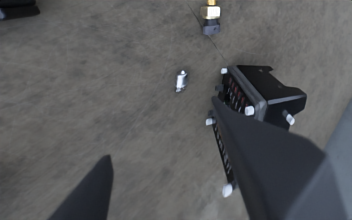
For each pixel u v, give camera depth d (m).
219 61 0.216
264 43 0.266
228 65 0.227
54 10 0.120
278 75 0.302
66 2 0.123
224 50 0.219
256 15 0.247
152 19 0.161
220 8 0.184
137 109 0.163
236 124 0.061
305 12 0.330
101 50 0.140
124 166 0.163
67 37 0.126
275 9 0.272
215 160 0.235
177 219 0.209
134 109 0.161
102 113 0.146
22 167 0.120
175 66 0.181
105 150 0.151
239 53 0.236
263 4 0.253
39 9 0.115
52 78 0.124
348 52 0.516
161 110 0.178
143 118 0.168
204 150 0.220
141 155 0.171
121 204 0.165
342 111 0.557
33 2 0.112
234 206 0.274
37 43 0.117
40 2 0.115
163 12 0.166
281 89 0.193
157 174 0.185
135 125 0.164
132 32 0.152
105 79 0.144
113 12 0.141
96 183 0.056
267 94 0.169
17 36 0.111
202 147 0.218
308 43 0.354
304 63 0.355
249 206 0.053
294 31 0.315
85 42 0.133
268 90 0.179
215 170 0.237
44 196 0.130
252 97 0.154
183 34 0.182
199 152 0.216
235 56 0.232
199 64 0.199
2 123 0.112
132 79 0.157
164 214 0.196
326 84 0.443
